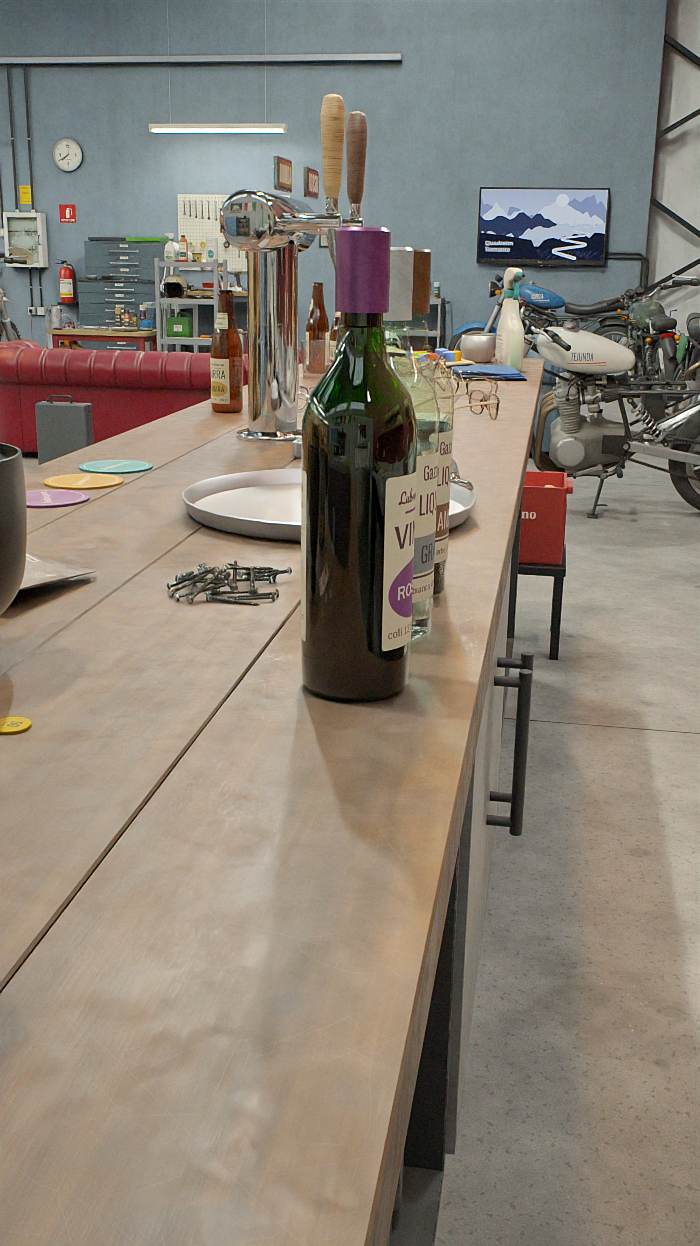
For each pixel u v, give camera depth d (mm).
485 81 12502
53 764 678
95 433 7491
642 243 12692
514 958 2267
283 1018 455
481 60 12451
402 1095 429
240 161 13157
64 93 13271
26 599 999
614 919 2407
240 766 680
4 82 13348
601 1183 1717
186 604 993
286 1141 392
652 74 12215
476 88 12536
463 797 701
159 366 7202
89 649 876
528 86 12445
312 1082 420
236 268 13482
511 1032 2049
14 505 790
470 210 12893
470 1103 1875
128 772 669
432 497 875
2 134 13517
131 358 7240
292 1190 371
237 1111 405
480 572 1111
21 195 13676
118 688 798
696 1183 1720
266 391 1860
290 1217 361
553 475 4108
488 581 1081
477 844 1688
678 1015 2103
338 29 12601
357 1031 448
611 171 12542
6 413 7564
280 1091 415
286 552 1174
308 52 12717
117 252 13361
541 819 2833
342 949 501
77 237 13706
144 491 1464
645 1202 1683
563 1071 1953
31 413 7525
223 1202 366
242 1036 444
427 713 764
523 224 12754
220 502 1386
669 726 3417
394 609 767
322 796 644
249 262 1823
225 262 11467
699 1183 1720
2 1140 390
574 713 3503
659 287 11257
